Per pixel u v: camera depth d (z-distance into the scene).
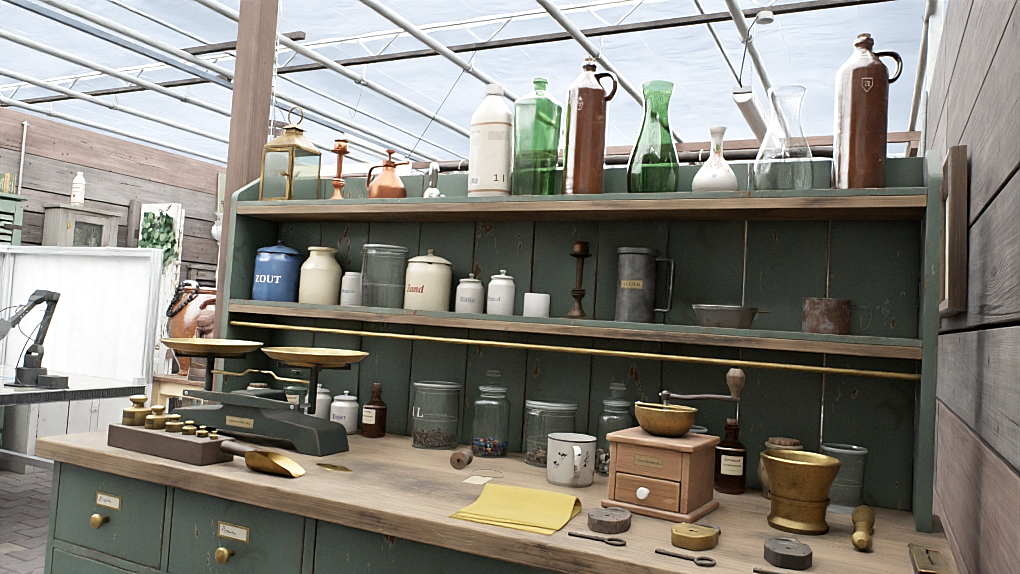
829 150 1.608
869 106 1.202
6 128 4.997
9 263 4.422
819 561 0.922
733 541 0.986
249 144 1.872
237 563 1.191
